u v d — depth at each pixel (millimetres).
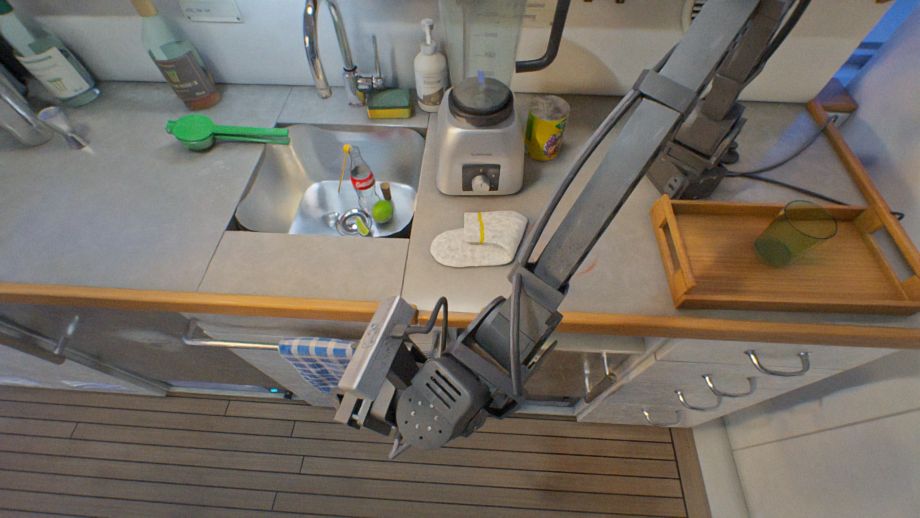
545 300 361
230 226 733
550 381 1071
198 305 632
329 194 975
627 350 794
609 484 1297
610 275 664
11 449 1351
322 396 1215
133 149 831
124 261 681
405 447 414
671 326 602
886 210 662
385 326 343
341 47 798
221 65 910
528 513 1254
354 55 872
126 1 798
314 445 1362
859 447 903
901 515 805
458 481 1303
